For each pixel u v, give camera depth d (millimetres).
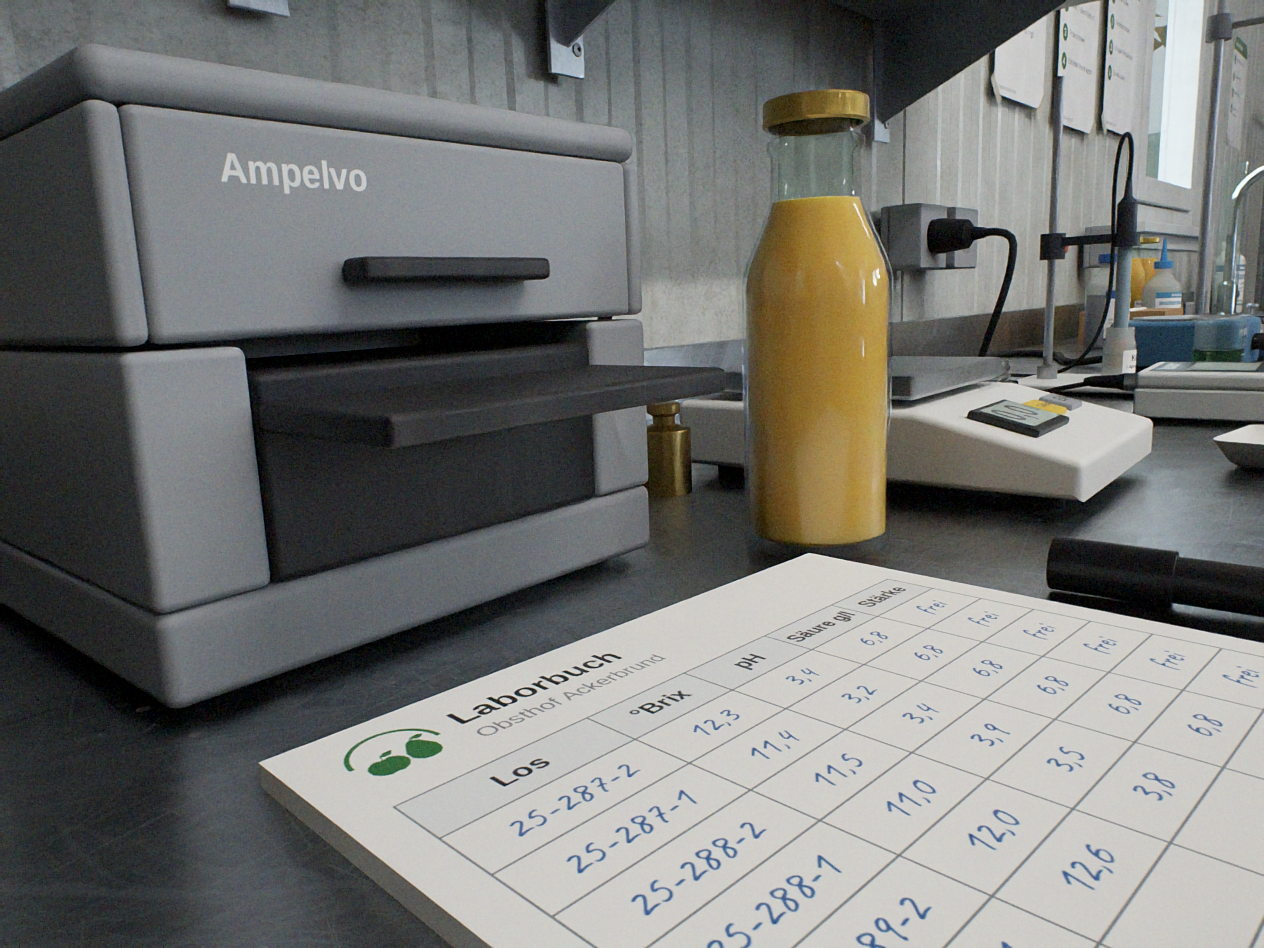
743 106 889
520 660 268
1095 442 430
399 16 601
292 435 231
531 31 683
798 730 206
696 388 282
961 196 1293
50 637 305
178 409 225
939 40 1009
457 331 381
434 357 282
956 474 428
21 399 269
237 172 230
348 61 575
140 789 204
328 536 259
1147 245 2062
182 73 219
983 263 1376
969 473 424
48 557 277
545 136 306
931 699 219
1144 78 1960
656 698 225
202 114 224
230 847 180
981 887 150
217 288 229
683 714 216
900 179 1149
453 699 230
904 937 139
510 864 161
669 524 421
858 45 1041
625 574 348
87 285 220
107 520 238
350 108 252
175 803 198
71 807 198
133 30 482
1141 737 196
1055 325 1560
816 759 193
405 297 271
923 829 166
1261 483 454
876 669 237
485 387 257
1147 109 1993
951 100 1243
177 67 218
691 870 157
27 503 282
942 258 1116
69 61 206
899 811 172
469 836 170
